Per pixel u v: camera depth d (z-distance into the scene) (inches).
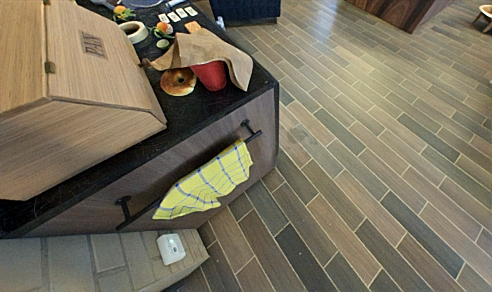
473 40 84.94
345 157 52.59
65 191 13.89
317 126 58.25
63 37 13.70
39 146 11.29
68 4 17.37
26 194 12.95
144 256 23.12
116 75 14.52
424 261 39.65
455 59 77.25
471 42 84.05
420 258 39.93
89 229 17.57
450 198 46.79
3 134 9.80
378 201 46.21
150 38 24.70
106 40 17.18
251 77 20.82
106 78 13.55
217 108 18.35
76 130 11.98
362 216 44.32
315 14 96.30
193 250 34.95
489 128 58.53
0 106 9.31
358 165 51.33
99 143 13.66
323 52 78.87
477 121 59.98
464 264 39.46
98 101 11.62
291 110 61.61
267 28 88.58
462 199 46.69
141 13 28.22
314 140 55.50
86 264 16.40
